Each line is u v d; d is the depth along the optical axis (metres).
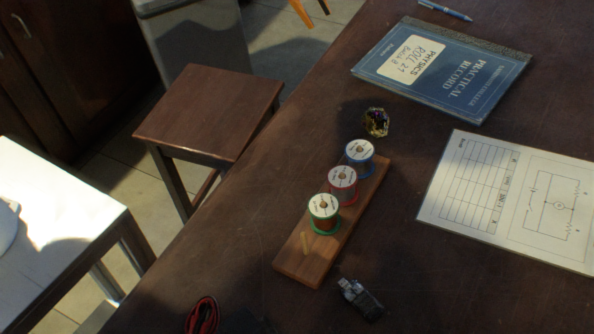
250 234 0.861
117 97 2.282
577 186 0.849
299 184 0.916
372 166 0.897
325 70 1.101
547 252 0.782
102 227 0.983
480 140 0.930
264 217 0.880
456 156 0.913
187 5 1.849
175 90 1.537
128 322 0.788
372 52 1.100
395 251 0.812
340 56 1.124
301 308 0.770
